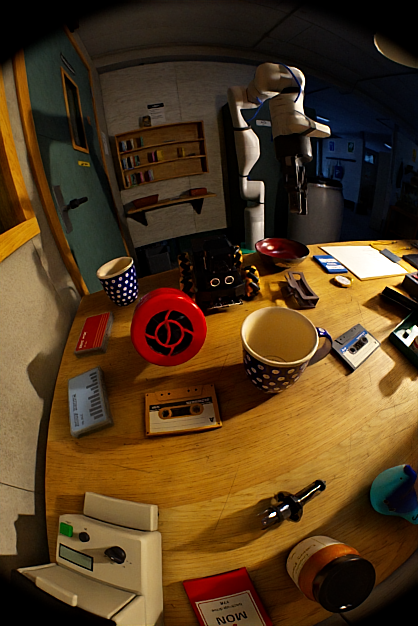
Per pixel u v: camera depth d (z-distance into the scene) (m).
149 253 2.002
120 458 0.207
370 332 0.319
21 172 0.231
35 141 0.247
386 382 0.239
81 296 0.576
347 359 0.276
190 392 0.266
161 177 1.566
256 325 0.261
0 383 0.184
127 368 0.319
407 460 0.142
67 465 0.189
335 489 0.152
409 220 2.492
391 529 0.086
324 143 4.025
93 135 0.745
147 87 0.893
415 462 0.135
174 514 0.155
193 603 0.064
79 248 0.610
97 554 0.078
